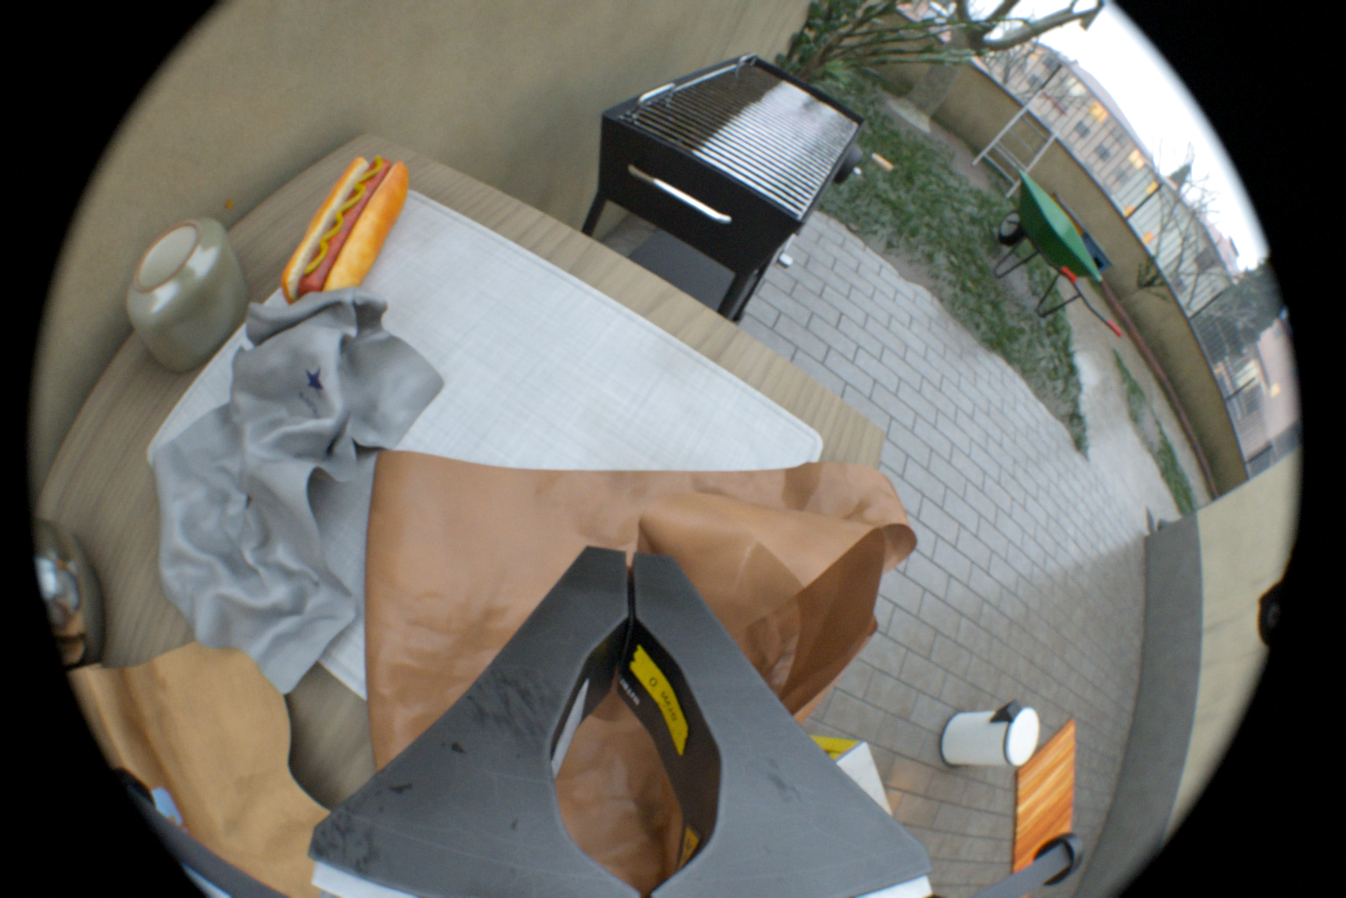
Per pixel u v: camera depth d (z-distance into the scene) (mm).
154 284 171
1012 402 1906
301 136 306
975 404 1775
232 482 212
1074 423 2073
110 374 194
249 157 261
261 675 184
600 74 731
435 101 449
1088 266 2086
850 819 54
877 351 1671
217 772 144
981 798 1090
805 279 1701
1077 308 3032
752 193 538
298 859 142
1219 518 1451
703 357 360
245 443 210
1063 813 1117
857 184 2200
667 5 690
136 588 164
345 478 213
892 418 1557
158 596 172
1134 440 2575
